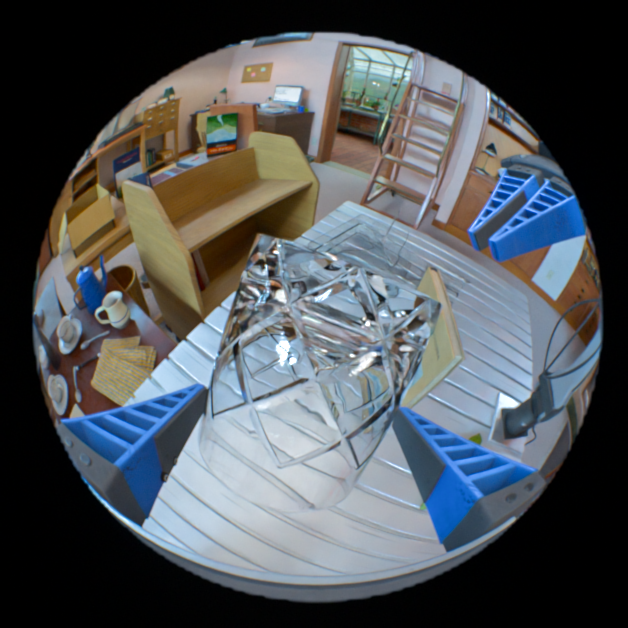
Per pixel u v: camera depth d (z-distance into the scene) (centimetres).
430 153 237.1
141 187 55.1
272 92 267.4
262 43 180.7
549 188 7.1
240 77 258.9
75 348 55.0
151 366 57.8
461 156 186.6
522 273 218.1
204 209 88.6
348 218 86.2
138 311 68.1
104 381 48.7
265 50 200.0
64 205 130.2
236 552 26.9
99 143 152.1
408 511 34.0
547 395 33.0
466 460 6.2
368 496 35.8
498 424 44.4
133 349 57.8
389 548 29.1
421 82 162.8
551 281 195.9
